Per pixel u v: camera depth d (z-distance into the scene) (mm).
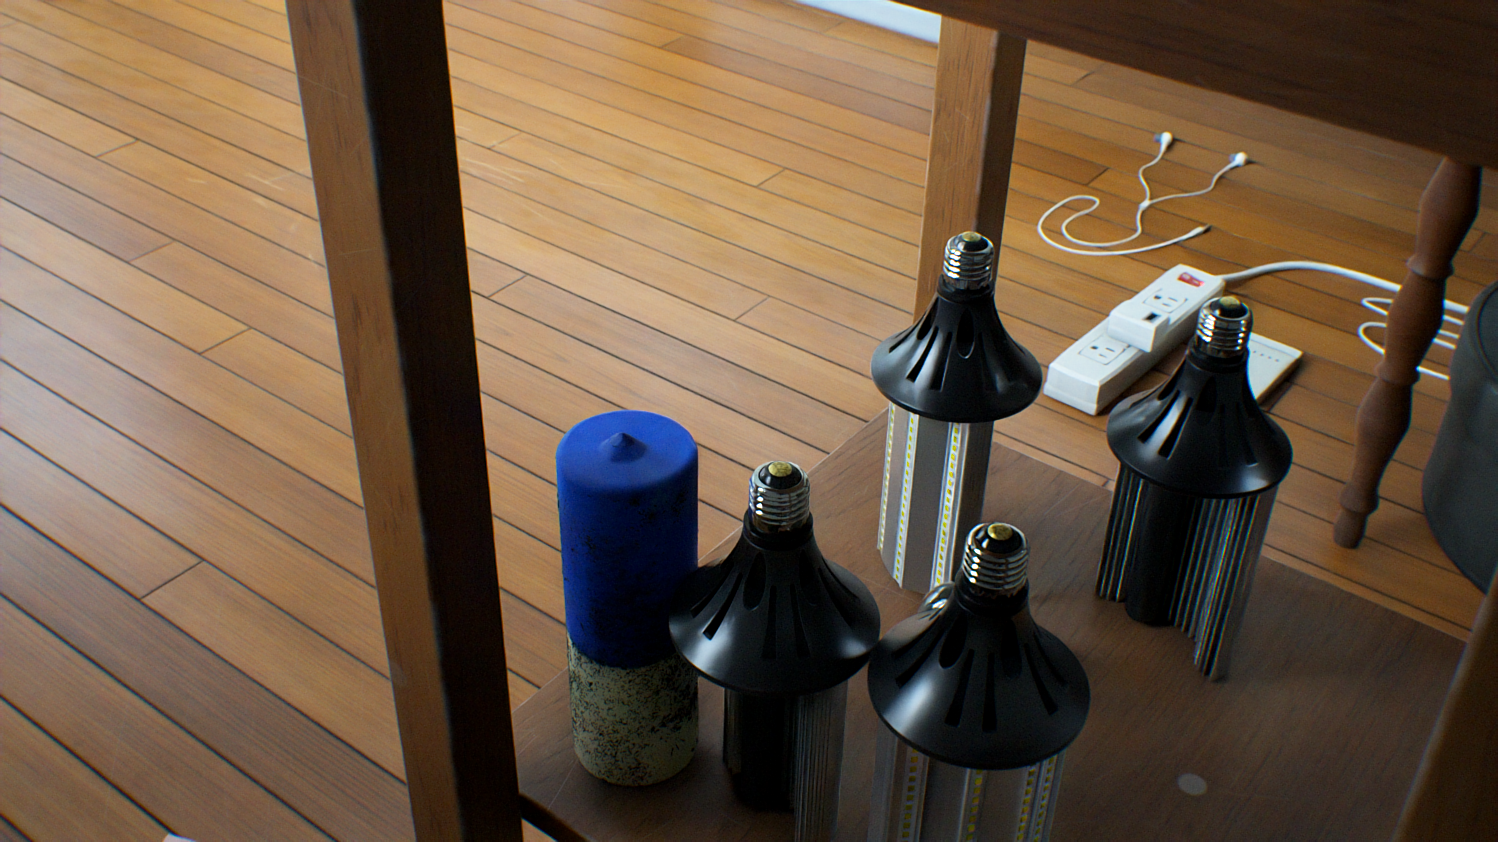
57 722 1036
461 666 637
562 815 703
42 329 1426
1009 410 750
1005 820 613
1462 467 1172
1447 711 348
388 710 1051
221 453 1279
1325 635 808
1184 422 709
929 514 798
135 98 1835
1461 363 1167
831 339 1438
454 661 632
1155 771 731
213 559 1173
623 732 696
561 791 714
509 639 1109
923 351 757
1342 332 1465
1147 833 701
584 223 1609
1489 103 293
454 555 606
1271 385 1368
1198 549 784
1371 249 1596
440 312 548
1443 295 1078
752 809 708
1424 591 1169
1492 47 288
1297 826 706
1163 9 324
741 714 703
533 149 1746
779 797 714
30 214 1602
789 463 591
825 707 610
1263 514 722
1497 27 286
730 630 604
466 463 591
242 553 1179
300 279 1507
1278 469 713
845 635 610
